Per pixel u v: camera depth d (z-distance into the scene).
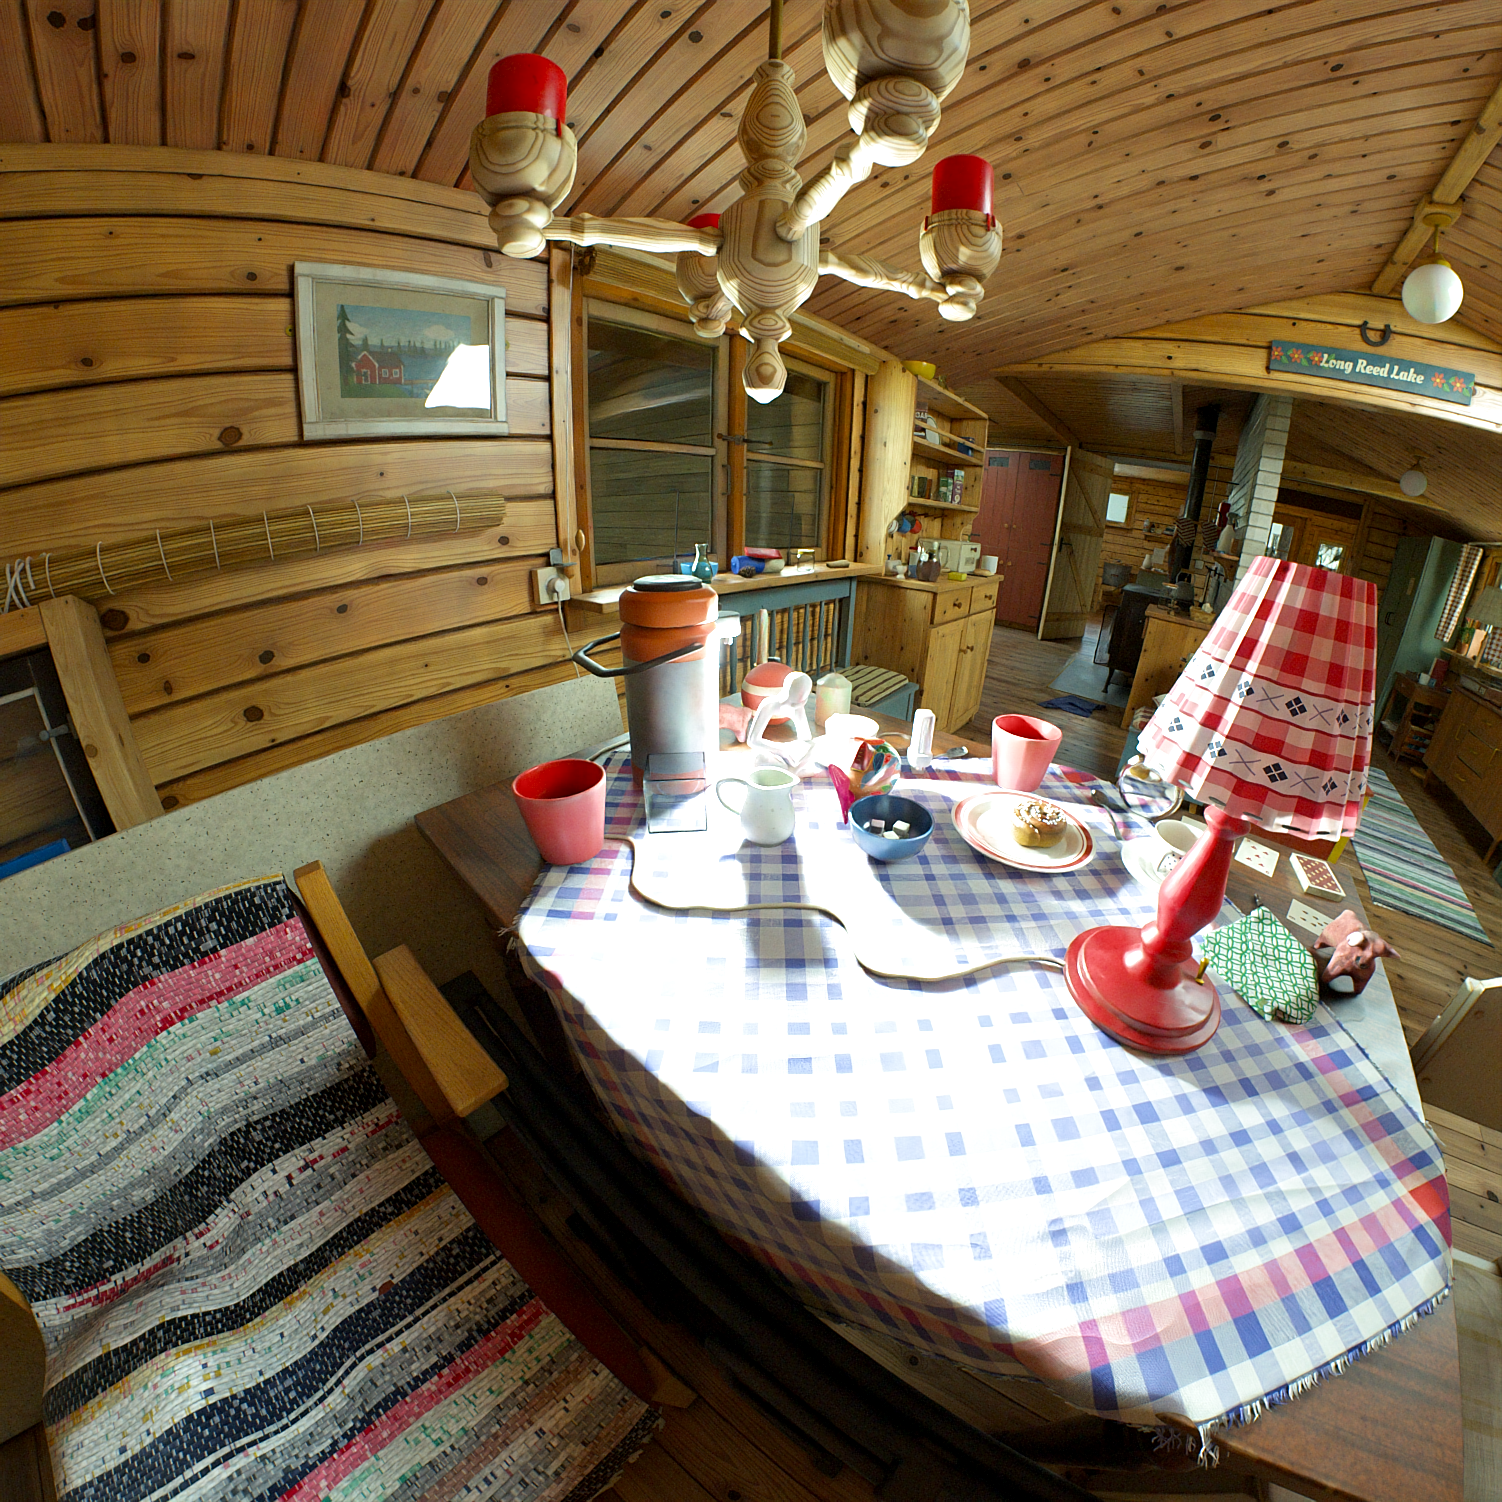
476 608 1.112
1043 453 4.753
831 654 2.268
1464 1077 0.311
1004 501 5.193
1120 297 1.480
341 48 0.337
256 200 0.479
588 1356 0.337
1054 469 4.744
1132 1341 0.194
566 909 0.536
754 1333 0.305
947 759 0.888
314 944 0.470
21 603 0.412
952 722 2.698
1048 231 1.116
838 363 1.759
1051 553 5.198
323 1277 0.336
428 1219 0.423
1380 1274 0.178
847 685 0.968
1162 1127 0.317
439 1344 0.313
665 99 0.619
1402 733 2.777
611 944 0.496
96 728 0.492
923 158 0.842
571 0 0.392
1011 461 4.984
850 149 0.231
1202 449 2.936
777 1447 0.484
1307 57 0.383
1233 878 0.590
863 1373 0.277
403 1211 0.423
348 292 0.662
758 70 0.288
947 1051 0.397
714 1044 0.403
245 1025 0.393
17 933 0.339
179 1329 0.218
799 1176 0.306
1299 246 0.988
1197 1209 0.256
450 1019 0.470
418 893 0.781
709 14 0.457
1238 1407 0.145
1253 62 0.438
